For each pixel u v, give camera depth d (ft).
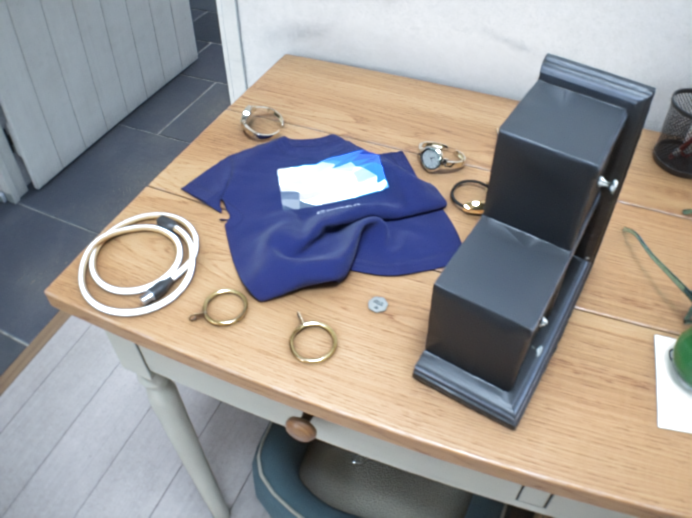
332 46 3.300
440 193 2.385
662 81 2.733
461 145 2.696
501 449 1.568
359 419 1.643
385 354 1.817
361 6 3.088
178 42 7.777
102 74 6.543
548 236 1.672
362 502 3.467
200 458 2.916
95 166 6.367
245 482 3.734
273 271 1.975
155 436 3.957
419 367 1.721
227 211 2.319
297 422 1.840
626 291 2.024
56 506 3.487
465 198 2.408
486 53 2.993
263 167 2.528
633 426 1.613
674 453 1.539
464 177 2.515
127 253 2.121
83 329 4.653
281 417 2.062
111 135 6.840
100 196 5.974
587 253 2.039
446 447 1.576
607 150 1.518
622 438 1.584
